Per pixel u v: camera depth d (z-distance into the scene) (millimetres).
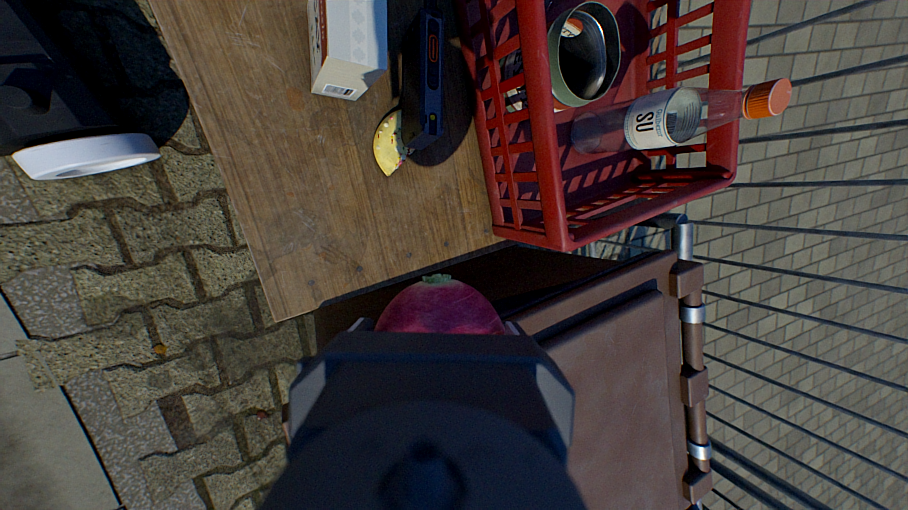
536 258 702
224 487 1163
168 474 1090
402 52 393
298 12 351
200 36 323
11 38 700
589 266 598
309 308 400
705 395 624
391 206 422
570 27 411
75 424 982
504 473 70
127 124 853
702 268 560
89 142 751
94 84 800
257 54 341
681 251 685
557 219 364
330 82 321
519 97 426
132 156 798
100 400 997
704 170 508
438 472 61
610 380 499
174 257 999
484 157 452
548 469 80
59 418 968
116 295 964
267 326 1131
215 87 332
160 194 965
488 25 369
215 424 1120
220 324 1072
